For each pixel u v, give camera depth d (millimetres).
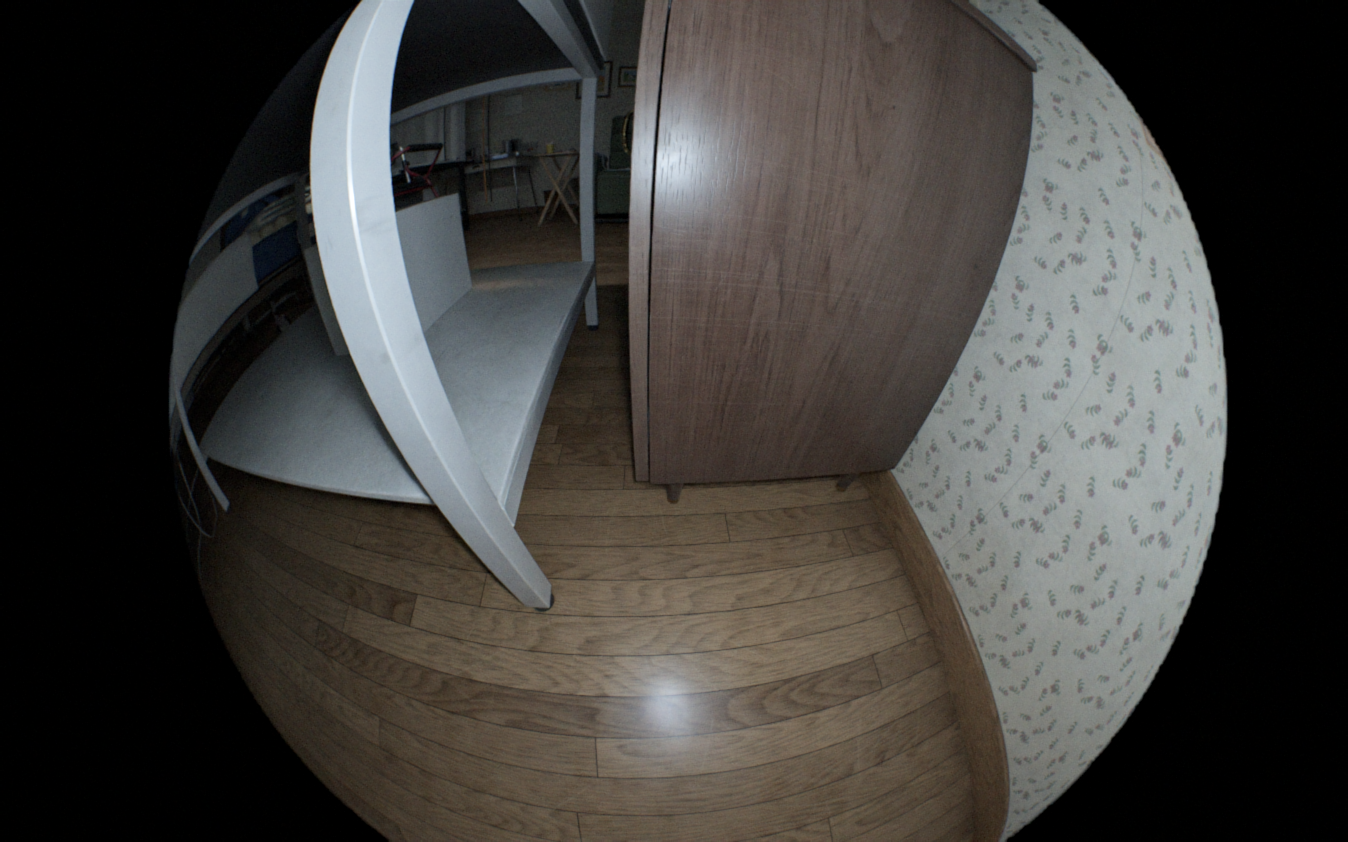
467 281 672
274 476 209
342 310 110
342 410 331
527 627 372
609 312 1147
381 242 111
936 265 290
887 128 201
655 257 269
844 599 446
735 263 280
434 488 205
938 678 324
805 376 370
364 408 342
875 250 279
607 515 536
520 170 3021
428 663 286
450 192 2781
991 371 341
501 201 3210
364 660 239
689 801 216
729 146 214
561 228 2454
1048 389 252
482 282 731
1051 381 247
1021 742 129
